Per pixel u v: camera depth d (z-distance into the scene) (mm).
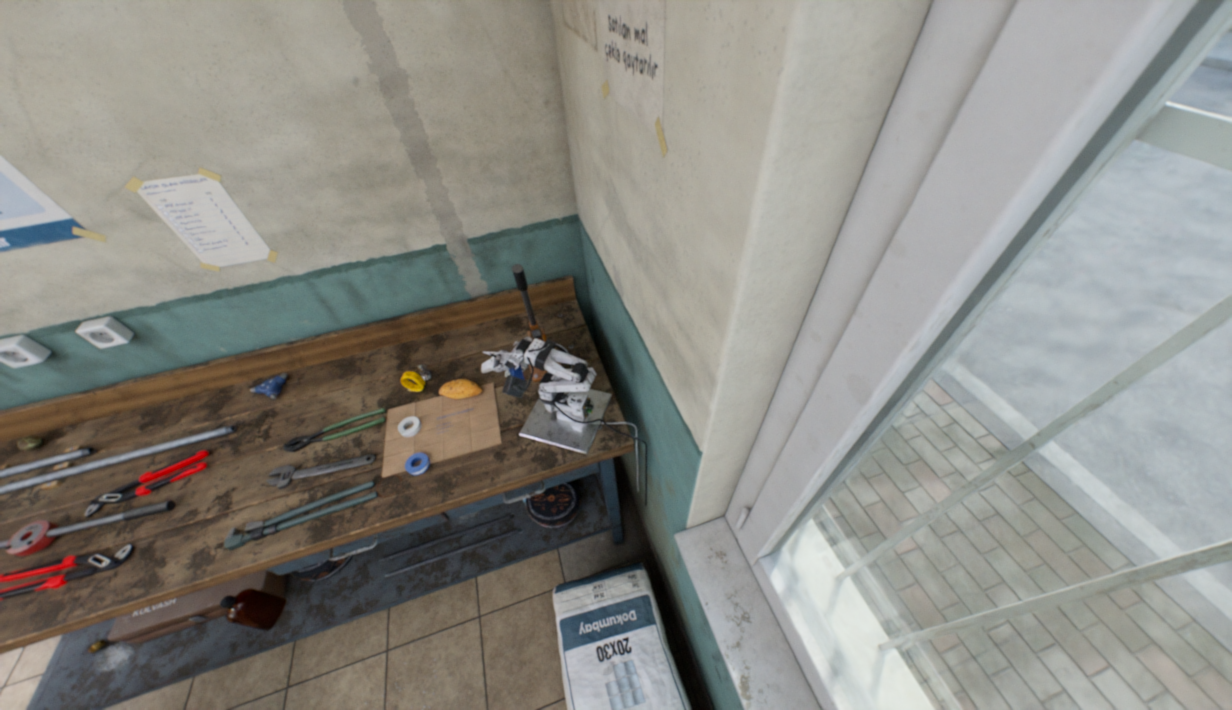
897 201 328
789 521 660
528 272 1283
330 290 1125
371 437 1062
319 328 1196
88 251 893
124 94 744
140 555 891
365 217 1020
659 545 1425
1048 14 208
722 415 598
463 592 1581
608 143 707
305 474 989
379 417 1102
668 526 1155
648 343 815
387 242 1081
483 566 1433
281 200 938
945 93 274
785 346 517
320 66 799
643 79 493
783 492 624
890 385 384
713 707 1255
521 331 1295
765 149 315
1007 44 227
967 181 265
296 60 783
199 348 1126
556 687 1377
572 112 906
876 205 348
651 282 686
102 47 698
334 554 1017
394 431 1065
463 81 887
